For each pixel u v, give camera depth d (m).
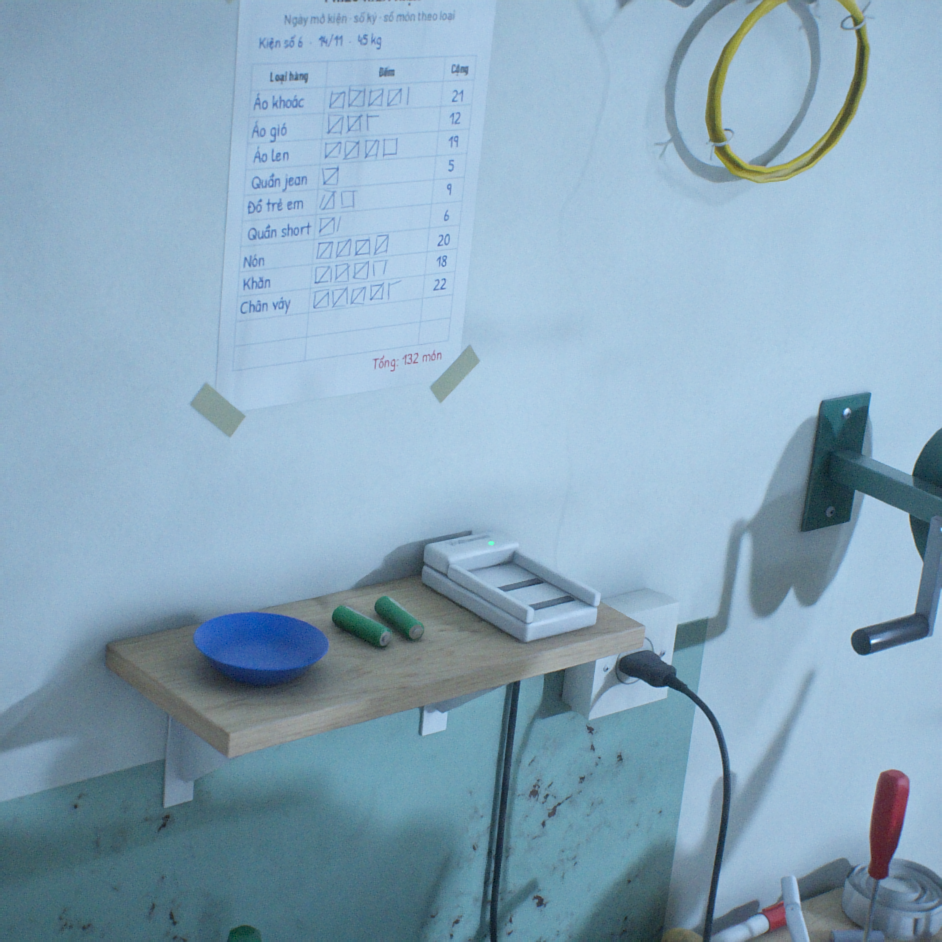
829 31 1.774
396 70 1.516
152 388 1.475
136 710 1.555
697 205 1.744
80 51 1.361
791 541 1.956
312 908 1.729
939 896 2.104
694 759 1.969
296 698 1.469
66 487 1.458
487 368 1.660
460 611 1.626
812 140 1.803
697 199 1.742
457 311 1.622
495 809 1.825
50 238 1.390
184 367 1.486
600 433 1.759
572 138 1.638
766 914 2.056
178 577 1.540
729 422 1.852
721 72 1.662
